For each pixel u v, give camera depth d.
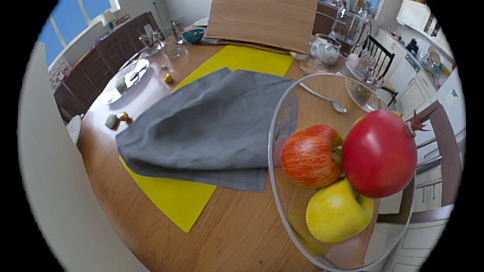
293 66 0.309
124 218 0.143
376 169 0.062
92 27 0.617
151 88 0.289
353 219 0.072
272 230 0.147
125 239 0.123
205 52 0.355
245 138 0.210
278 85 0.269
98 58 0.835
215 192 0.175
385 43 1.396
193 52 0.361
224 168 0.181
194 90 0.268
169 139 0.214
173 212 0.158
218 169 0.182
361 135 0.080
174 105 0.251
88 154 0.199
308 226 0.113
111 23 0.814
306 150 0.116
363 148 0.076
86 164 0.185
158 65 0.344
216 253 0.131
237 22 0.327
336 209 0.086
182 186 0.178
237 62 0.316
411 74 0.740
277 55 0.334
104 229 0.086
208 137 0.214
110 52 0.953
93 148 0.208
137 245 0.123
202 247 0.135
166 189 0.175
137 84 0.307
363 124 0.082
